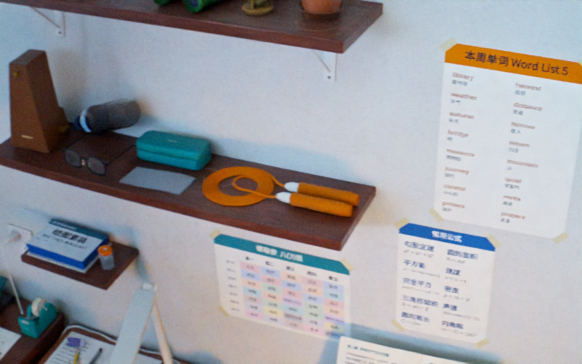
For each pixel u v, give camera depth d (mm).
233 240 1797
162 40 1623
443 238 1693
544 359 1781
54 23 1626
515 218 1645
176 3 1415
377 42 1544
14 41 1697
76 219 1875
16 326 1917
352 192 1638
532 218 1638
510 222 1650
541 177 1598
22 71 1530
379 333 1831
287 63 1593
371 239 1727
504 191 1624
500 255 1688
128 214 1831
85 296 1984
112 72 1677
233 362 1965
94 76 1691
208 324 1926
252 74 1617
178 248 1842
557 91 1522
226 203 1539
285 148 1673
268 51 1590
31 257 1759
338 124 1628
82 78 1699
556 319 1731
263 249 1791
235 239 1794
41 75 1585
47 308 1944
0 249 1990
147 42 1631
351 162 1659
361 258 1752
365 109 1605
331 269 1778
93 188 1548
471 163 1612
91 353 1931
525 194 1619
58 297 2012
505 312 1745
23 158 1582
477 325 1771
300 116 1636
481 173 1617
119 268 1787
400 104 1587
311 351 1894
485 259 1697
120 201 1820
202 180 1608
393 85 1574
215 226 1792
